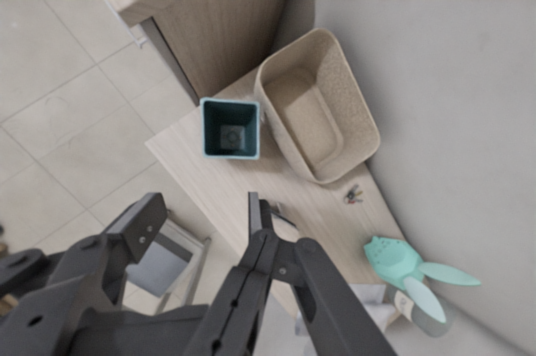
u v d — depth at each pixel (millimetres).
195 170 333
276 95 339
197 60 303
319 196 392
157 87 1003
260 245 70
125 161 1020
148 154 1039
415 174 318
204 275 1203
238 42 332
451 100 208
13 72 873
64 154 958
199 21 235
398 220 451
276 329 740
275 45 432
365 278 449
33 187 949
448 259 383
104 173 1007
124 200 1045
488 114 189
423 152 278
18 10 847
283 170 368
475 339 417
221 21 259
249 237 83
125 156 1017
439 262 416
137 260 83
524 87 158
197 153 330
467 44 171
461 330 441
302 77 344
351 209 413
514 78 160
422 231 398
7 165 915
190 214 1132
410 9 189
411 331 493
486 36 158
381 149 350
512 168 200
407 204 385
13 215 948
